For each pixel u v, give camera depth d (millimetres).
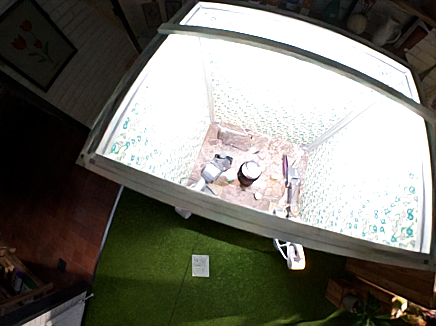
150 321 1582
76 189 2017
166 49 392
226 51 655
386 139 486
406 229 325
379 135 528
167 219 1926
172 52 479
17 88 601
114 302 1629
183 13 416
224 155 1004
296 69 626
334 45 457
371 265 1341
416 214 308
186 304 1655
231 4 418
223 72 791
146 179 273
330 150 916
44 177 2066
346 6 628
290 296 1669
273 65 651
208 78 817
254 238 1875
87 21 850
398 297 1041
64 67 841
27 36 535
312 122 934
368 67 468
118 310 1610
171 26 364
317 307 1618
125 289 1691
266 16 431
